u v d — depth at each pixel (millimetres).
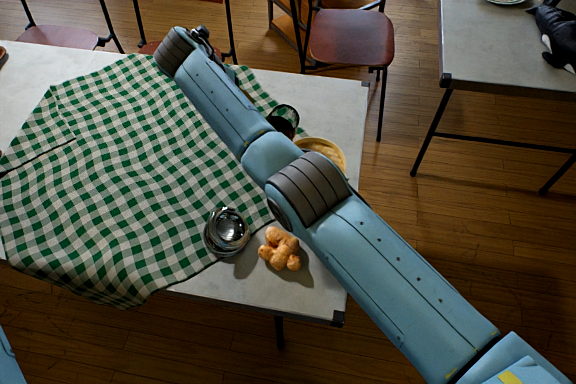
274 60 2457
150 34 2620
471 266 1729
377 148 2079
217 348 1575
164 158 1140
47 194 1085
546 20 1333
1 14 2774
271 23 2572
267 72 1320
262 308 913
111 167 1128
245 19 2680
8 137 1197
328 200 541
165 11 2748
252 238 1002
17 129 1213
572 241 1779
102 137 1187
